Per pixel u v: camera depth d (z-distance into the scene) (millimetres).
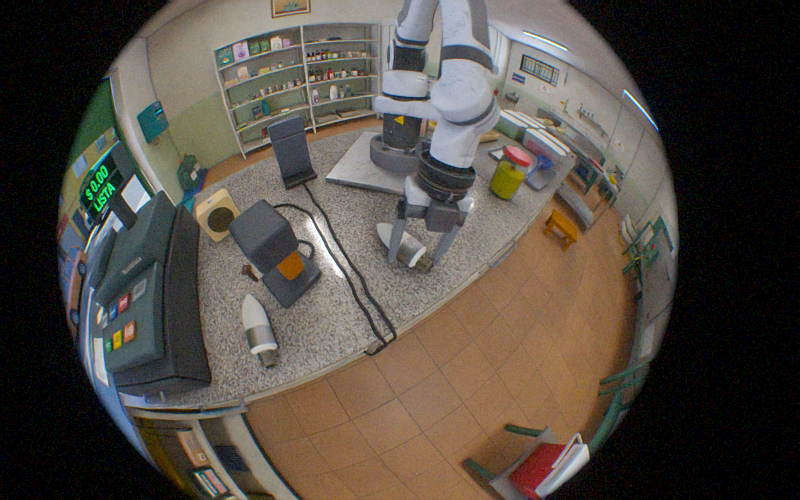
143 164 1024
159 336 138
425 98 361
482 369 905
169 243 252
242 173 540
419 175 208
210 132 2037
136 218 199
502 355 936
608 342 642
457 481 400
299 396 847
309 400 837
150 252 184
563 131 1474
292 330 269
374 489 437
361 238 373
